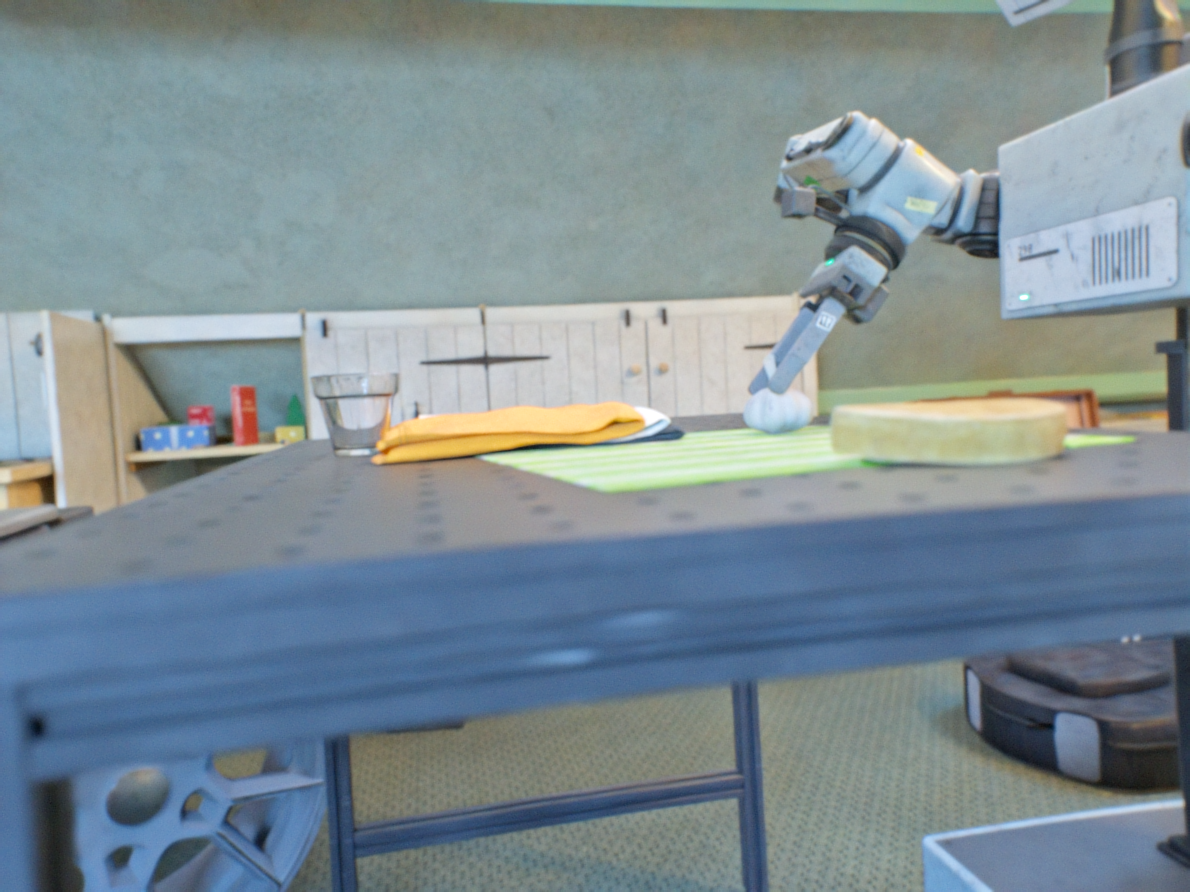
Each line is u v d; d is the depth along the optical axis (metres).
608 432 0.730
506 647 0.307
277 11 1.724
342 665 0.296
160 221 2.157
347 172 2.103
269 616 0.281
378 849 1.264
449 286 2.529
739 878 1.469
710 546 0.309
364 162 2.083
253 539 0.340
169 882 1.478
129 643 0.273
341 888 1.259
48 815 0.300
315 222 2.232
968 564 0.331
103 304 2.391
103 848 1.244
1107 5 1.851
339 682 0.304
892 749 1.934
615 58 1.931
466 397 2.603
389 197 2.192
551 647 0.310
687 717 2.160
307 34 1.775
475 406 2.610
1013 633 0.347
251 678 0.291
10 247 2.164
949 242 1.142
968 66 2.108
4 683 0.267
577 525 0.326
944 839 1.118
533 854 1.575
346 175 2.110
